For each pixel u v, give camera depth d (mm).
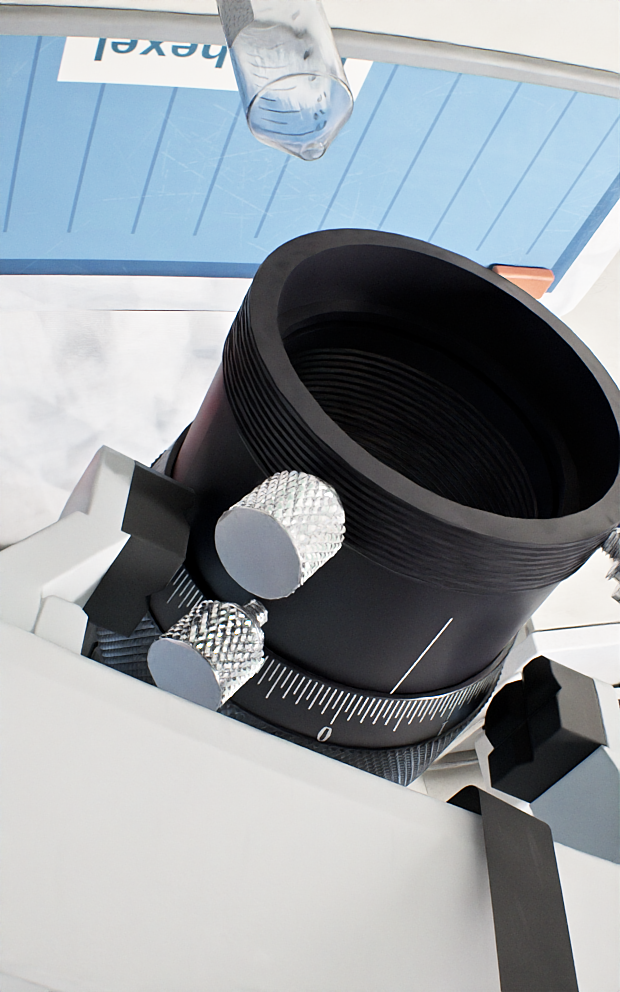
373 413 201
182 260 897
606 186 918
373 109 792
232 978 101
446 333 189
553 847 136
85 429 1088
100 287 908
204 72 728
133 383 1037
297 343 180
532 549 146
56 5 348
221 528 135
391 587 151
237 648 150
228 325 1003
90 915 97
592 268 1027
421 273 183
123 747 112
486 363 188
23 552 134
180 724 119
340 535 138
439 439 200
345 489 142
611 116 841
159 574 153
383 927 114
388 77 766
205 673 147
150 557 152
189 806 112
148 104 742
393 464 207
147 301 940
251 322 151
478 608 155
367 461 142
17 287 882
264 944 105
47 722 109
